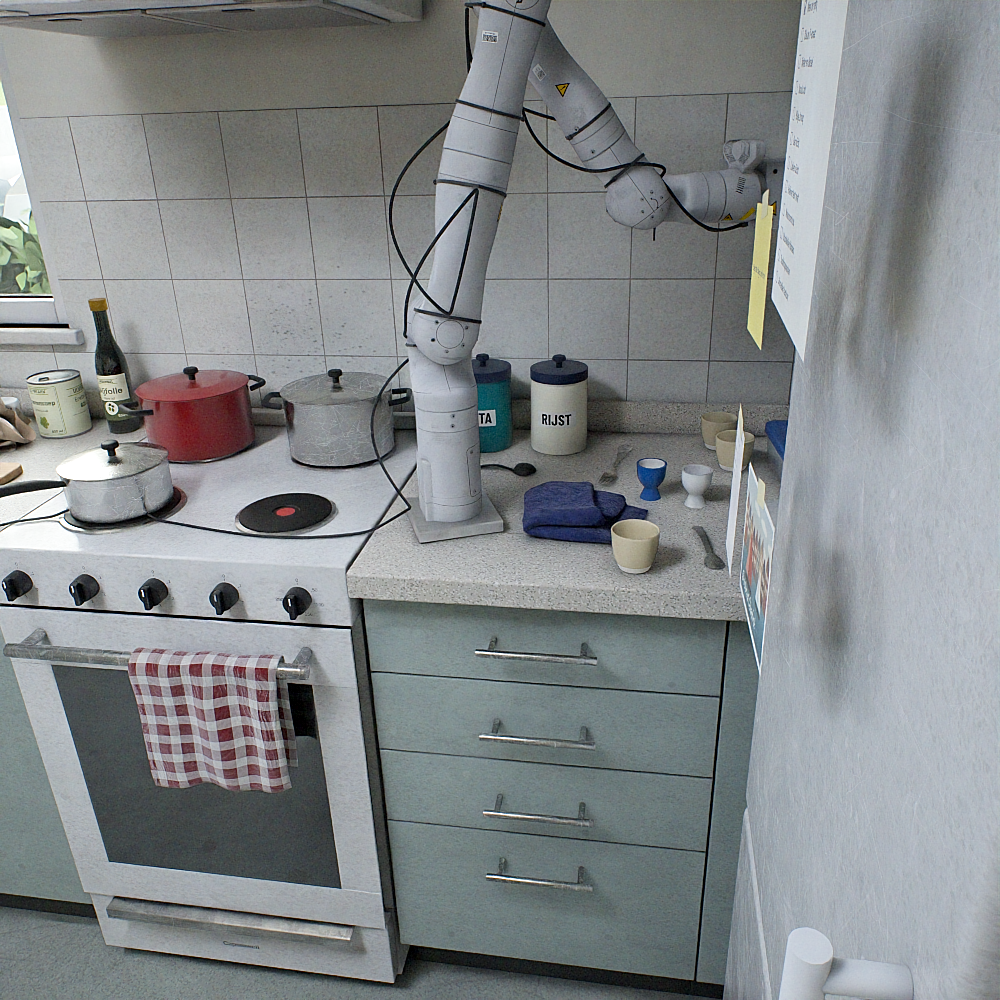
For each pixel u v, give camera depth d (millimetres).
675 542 1248
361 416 1506
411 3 1379
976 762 364
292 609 1212
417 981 1625
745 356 1594
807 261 460
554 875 1419
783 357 1584
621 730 1276
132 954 1696
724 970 1445
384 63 1491
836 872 599
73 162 1650
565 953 1490
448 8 1440
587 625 1210
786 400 1615
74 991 1628
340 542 1276
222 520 1359
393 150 1546
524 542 1263
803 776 727
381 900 1467
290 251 1652
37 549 1286
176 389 1559
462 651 1264
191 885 1531
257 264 1674
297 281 1675
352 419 1500
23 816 1574
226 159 1600
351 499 1418
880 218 554
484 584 1163
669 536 1266
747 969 1006
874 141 577
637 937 1446
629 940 1452
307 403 1483
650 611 1139
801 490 789
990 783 349
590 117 1121
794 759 770
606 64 1436
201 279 1705
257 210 1630
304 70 1516
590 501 1294
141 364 1804
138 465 1344
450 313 1141
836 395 661
